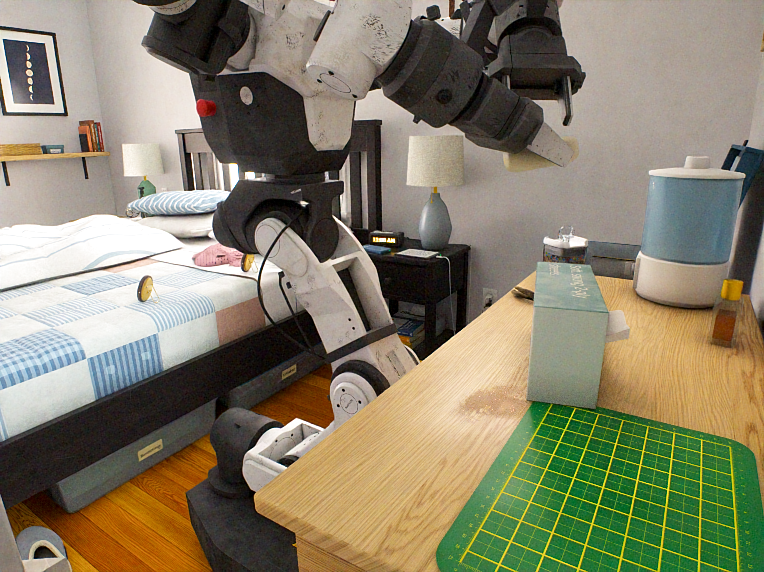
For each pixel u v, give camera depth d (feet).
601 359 1.742
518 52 2.036
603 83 5.928
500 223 7.102
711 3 5.145
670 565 1.124
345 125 3.045
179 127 10.441
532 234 6.887
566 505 1.331
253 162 2.986
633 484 1.403
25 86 10.420
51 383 4.152
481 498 1.368
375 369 3.018
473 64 1.580
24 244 6.335
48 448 4.070
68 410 4.305
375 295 3.278
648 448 1.566
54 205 11.347
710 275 2.774
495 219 7.129
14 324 4.732
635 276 3.091
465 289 7.516
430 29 1.519
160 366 5.067
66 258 6.425
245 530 3.744
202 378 5.388
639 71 5.687
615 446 1.583
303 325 6.741
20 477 3.902
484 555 1.175
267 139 2.816
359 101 7.870
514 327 2.641
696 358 2.222
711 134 5.455
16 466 3.867
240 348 5.809
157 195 8.697
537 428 1.696
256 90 2.702
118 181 12.247
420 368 2.188
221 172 9.976
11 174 10.491
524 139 1.648
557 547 1.191
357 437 1.685
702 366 2.142
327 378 7.367
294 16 2.521
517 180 6.812
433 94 1.579
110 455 4.828
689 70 5.415
